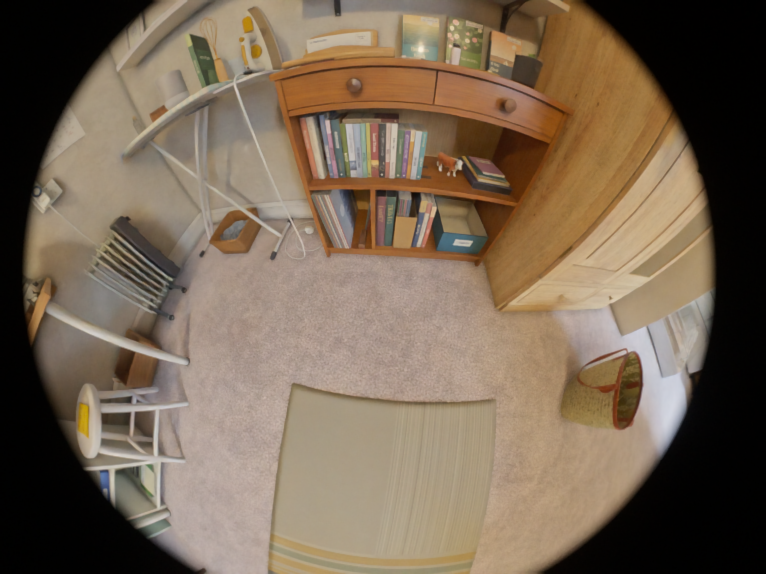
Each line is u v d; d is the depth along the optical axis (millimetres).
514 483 331
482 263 921
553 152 369
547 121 282
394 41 358
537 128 311
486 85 268
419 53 364
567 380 525
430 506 340
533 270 532
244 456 440
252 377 635
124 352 481
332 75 299
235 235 971
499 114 320
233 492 332
